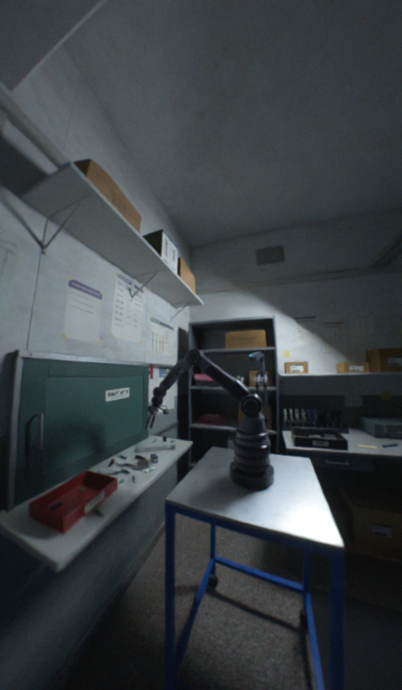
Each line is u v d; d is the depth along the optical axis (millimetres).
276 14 689
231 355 2090
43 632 607
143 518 1255
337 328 1746
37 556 421
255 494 682
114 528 997
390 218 1668
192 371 1926
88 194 643
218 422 1887
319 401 1730
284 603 942
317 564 1156
